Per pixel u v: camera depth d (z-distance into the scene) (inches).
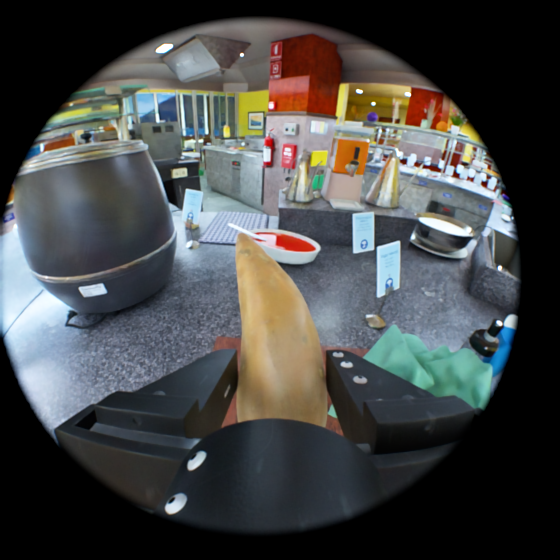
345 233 32.58
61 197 12.69
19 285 23.18
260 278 6.52
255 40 94.69
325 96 102.17
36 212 12.60
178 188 98.46
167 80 133.61
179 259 28.82
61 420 12.10
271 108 111.38
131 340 18.03
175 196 100.30
